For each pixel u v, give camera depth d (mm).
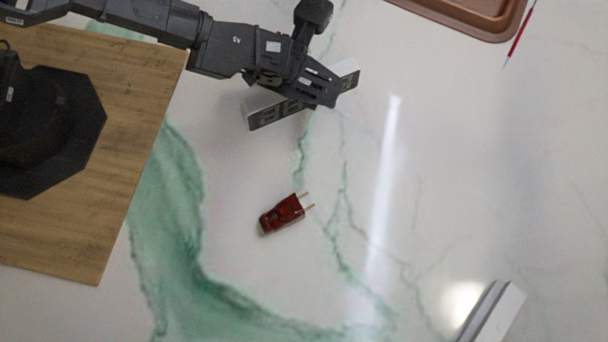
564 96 932
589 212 825
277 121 898
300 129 891
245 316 741
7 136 781
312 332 731
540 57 974
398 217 816
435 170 857
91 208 806
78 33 974
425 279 770
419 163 863
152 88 916
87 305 745
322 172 852
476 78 949
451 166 861
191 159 860
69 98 894
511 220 817
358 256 785
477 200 832
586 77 954
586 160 870
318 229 805
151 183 838
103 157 849
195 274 768
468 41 990
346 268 776
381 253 788
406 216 817
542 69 961
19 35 969
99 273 758
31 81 825
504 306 692
